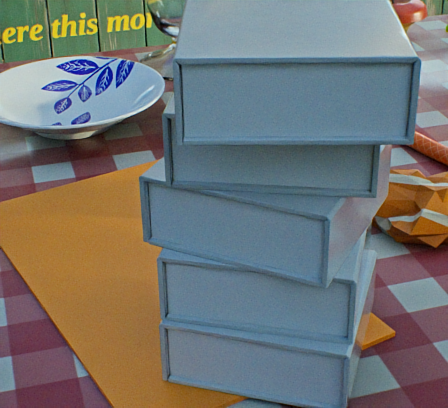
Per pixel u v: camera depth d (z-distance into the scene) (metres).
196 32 0.342
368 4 0.371
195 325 0.408
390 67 0.318
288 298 0.392
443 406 0.411
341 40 0.330
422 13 0.741
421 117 0.704
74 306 0.482
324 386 0.402
